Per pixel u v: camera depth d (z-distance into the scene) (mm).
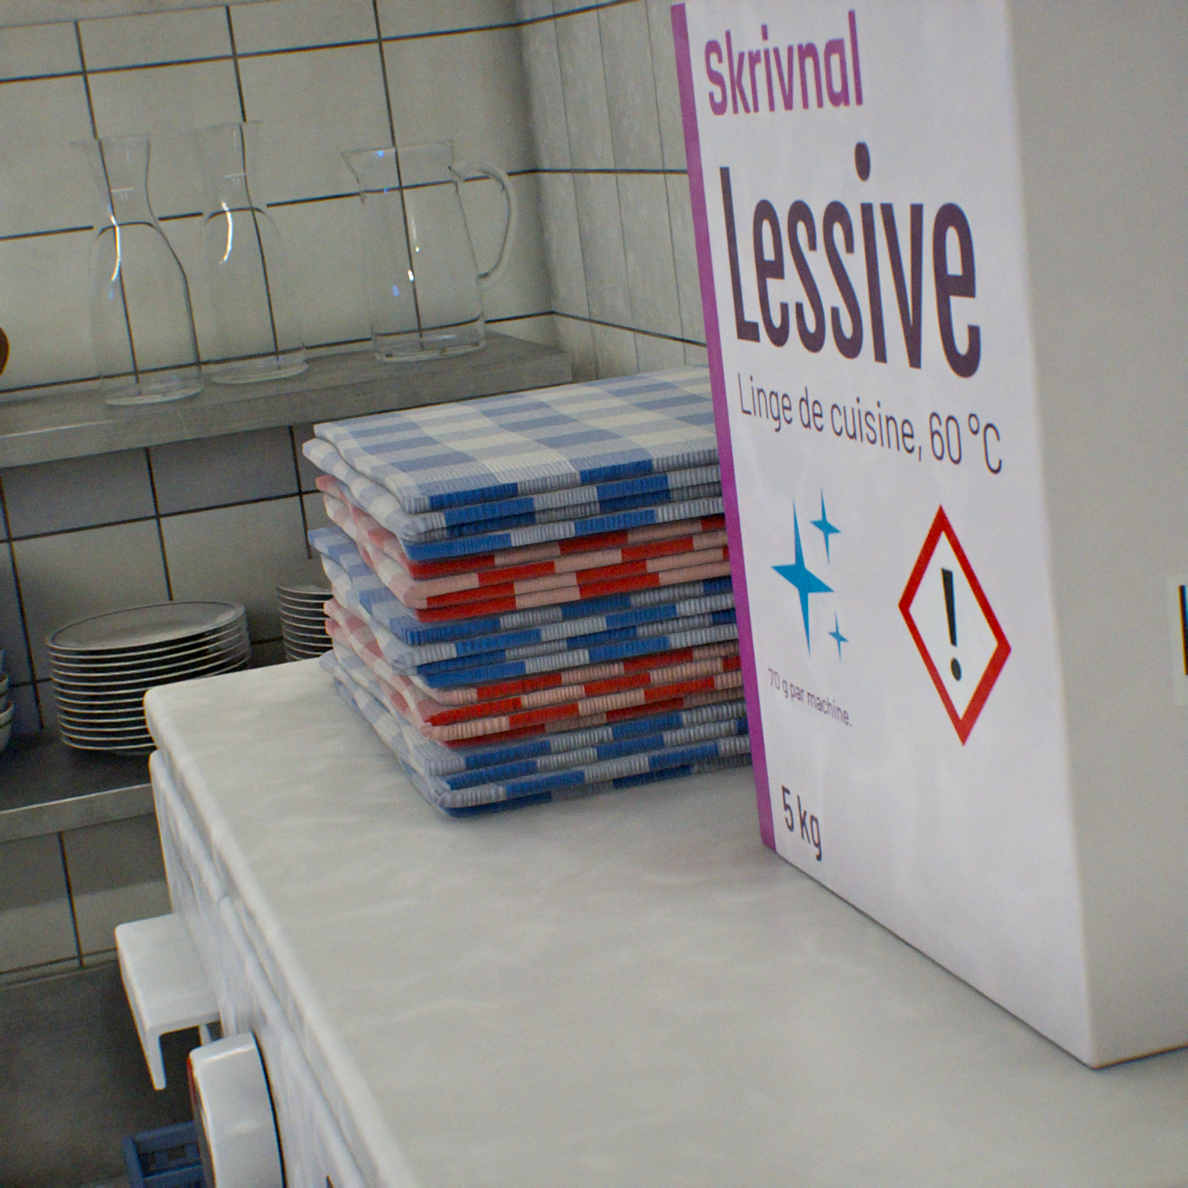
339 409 2258
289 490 2561
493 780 772
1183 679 523
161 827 999
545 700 773
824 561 623
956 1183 488
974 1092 528
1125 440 509
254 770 859
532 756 776
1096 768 520
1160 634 519
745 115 622
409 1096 562
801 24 579
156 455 2517
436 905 691
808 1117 525
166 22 2450
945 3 508
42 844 2550
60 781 2313
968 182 512
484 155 2560
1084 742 518
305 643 2377
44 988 2562
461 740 773
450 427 887
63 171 2446
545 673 776
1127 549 514
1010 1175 489
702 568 776
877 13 539
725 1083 548
